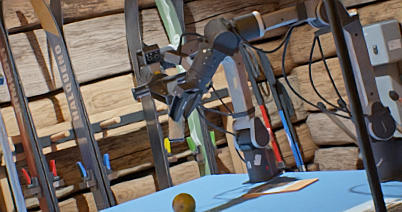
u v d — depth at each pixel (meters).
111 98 3.382
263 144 2.227
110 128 3.230
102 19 3.390
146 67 1.990
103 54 3.376
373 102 1.776
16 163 3.117
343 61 1.204
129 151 3.393
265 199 1.941
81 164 3.264
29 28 3.238
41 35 3.233
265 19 1.761
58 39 3.084
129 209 2.333
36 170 2.947
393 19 3.339
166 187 3.226
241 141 2.253
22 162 3.131
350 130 3.709
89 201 3.267
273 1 3.909
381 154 1.793
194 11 3.646
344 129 3.494
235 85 2.238
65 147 3.116
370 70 1.796
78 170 3.253
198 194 2.289
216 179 2.507
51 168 3.009
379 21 3.405
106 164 3.113
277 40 3.933
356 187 1.805
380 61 3.274
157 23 3.535
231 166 3.663
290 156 3.860
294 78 3.920
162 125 3.493
